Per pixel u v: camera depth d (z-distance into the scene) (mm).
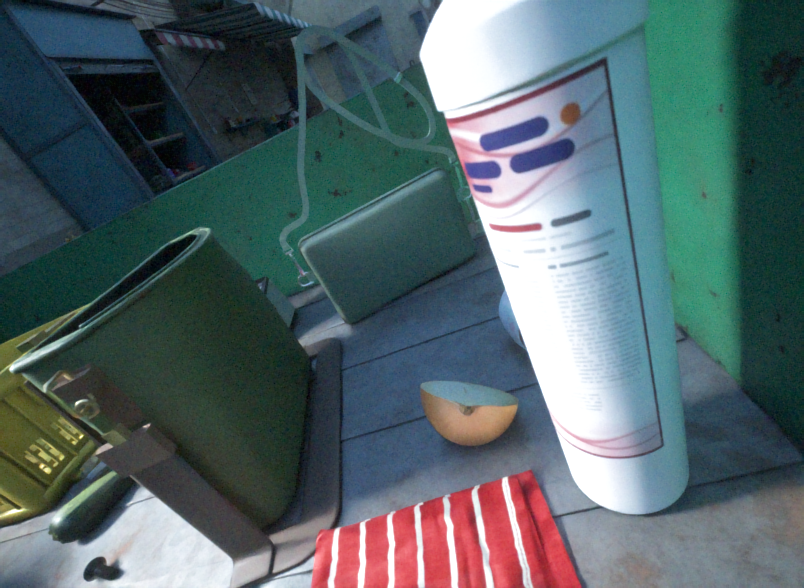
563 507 260
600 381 182
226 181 695
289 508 359
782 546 203
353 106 631
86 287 810
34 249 3085
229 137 6469
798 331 199
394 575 267
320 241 530
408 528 285
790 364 214
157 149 4553
